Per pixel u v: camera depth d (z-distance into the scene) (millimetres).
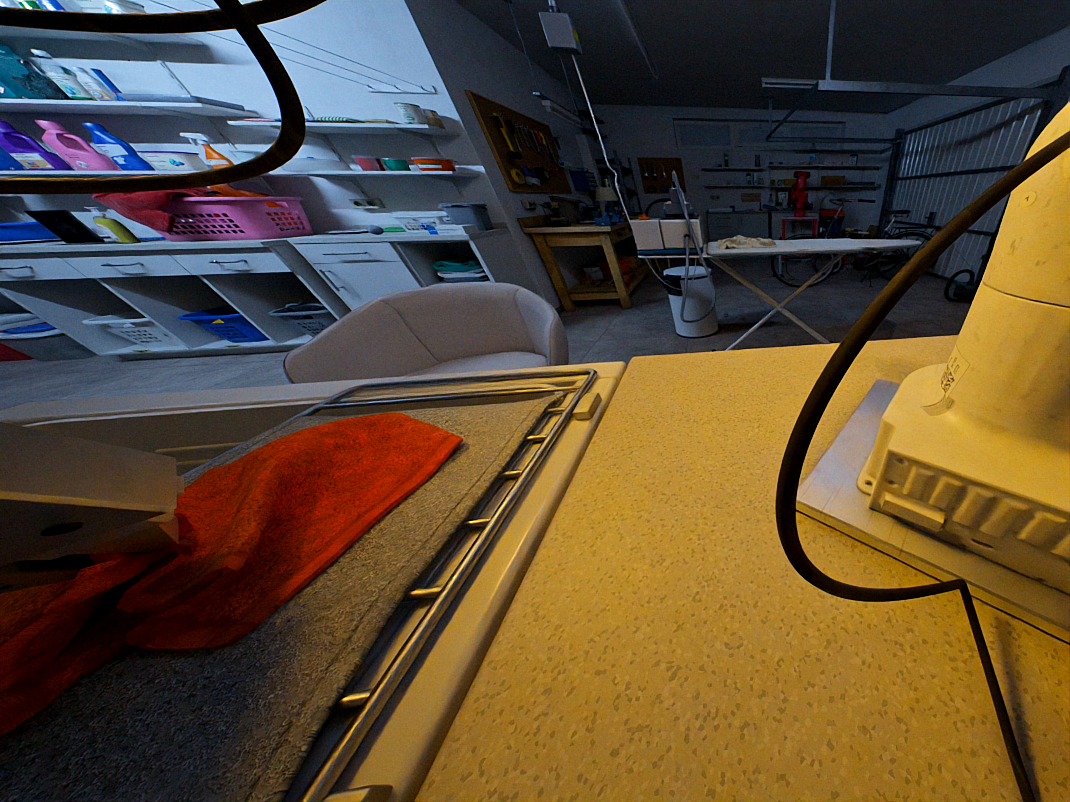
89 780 112
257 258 1786
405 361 1121
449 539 194
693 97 3949
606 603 170
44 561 131
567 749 125
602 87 3567
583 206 3640
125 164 1726
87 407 336
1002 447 169
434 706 136
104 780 112
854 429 276
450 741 127
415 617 165
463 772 120
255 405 340
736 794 115
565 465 259
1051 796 114
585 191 3748
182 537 163
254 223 1766
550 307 1147
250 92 1748
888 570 184
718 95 3880
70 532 116
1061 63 2412
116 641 142
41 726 124
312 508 206
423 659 150
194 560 166
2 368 1982
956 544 182
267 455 208
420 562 178
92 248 1642
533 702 137
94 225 1980
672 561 189
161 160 1729
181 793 109
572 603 170
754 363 414
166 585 155
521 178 2373
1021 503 146
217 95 1737
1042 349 143
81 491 110
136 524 132
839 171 5087
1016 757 118
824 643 154
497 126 2233
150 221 1625
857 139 4337
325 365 916
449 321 1172
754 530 206
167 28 81
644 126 4412
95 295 1983
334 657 142
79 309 1929
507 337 1256
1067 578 155
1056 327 136
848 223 5593
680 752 124
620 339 2317
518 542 200
